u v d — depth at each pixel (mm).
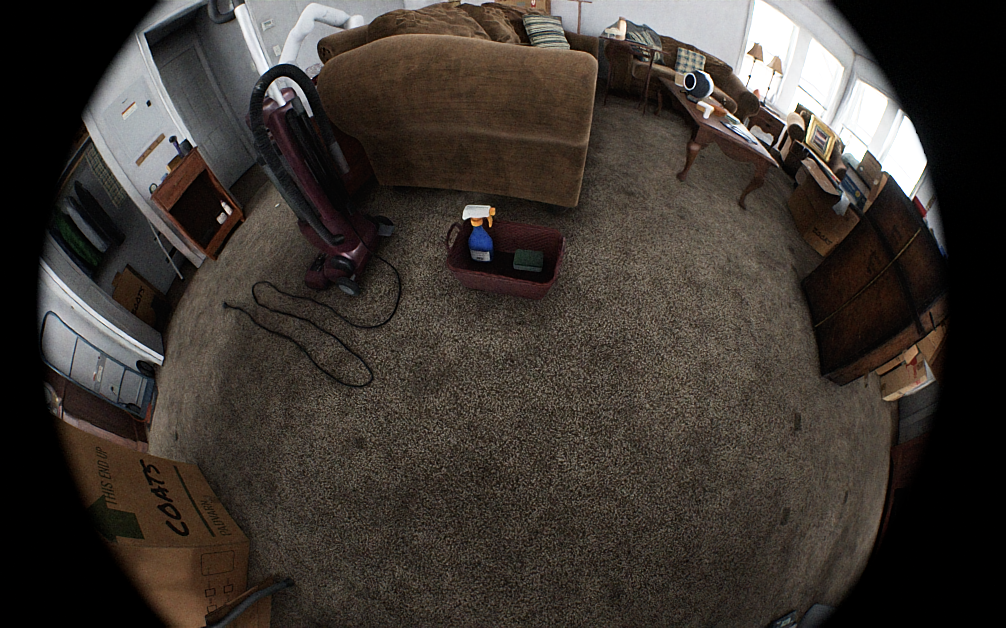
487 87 487
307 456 601
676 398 614
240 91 1177
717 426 549
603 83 2143
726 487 449
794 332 632
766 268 804
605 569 408
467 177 898
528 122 554
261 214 1312
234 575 249
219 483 503
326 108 600
